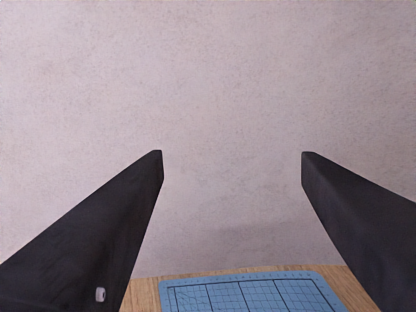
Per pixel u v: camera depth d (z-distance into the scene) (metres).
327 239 0.669
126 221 0.103
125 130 0.569
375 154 0.564
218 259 0.721
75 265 0.081
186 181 0.617
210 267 0.736
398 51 0.480
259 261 0.716
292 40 0.476
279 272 0.553
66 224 0.101
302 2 0.451
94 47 0.498
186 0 0.457
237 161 0.588
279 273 0.552
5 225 0.706
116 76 0.519
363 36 0.470
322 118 0.536
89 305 0.073
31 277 0.079
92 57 0.506
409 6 0.452
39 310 0.068
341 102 0.521
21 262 0.085
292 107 0.529
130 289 0.592
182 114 0.547
